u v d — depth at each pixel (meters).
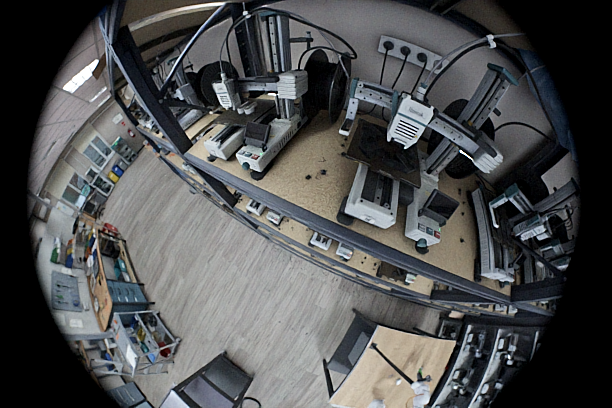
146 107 0.233
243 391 0.588
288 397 0.762
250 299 1.534
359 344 0.992
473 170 0.220
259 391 0.793
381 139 0.309
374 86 0.189
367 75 0.439
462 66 0.180
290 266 1.769
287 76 0.228
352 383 0.529
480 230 0.232
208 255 1.807
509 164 0.242
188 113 0.550
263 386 0.851
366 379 0.534
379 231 0.287
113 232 1.600
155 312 1.123
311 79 0.319
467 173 0.243
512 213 0.182
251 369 0.995
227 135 0.365
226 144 0.355
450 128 0.160
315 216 0.308
